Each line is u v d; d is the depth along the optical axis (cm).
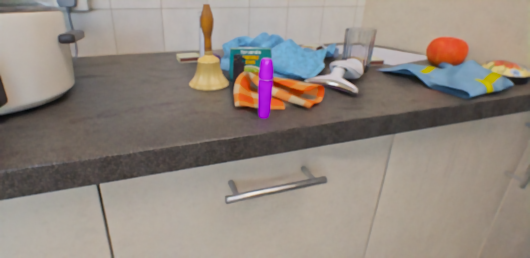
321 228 50.6
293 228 48.4
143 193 37.2
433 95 47.9
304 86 43.9
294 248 50.4
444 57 65.0
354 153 46.3
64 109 42.3
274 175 42.8
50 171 28.6
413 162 51.8
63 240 36.1
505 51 63.7
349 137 39.4
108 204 36.2
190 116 39.6
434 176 55.3
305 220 48.6
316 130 37.2
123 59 77.3
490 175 61.3
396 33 91.3
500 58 64.7
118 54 83.7
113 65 70.3
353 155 46.4
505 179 63.8
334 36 104.2
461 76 53.8
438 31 78.0
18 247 34.6
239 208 43.1
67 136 34.0
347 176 47.8
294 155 42.6
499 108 47.4
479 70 53.2
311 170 44.8
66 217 35.1
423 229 61.0
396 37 91.5
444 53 64.7
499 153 59.3
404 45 88.9
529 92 49.3
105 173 30.5
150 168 31.9
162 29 85.4
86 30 79.5
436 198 58.2
